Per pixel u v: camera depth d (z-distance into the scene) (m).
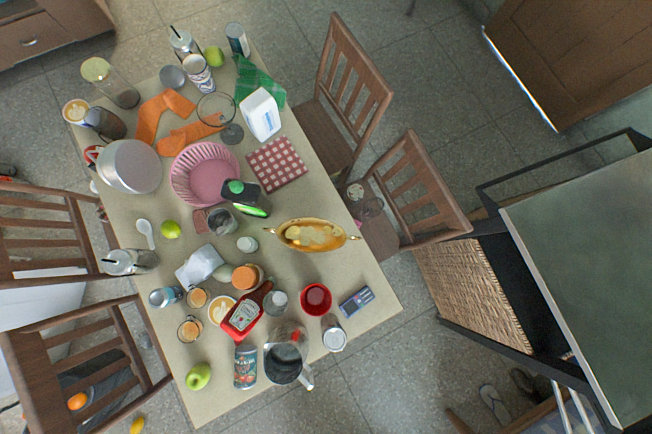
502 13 1.729
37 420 0.623
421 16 1.924
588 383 0.686
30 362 0.669
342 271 0.832
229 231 0.778
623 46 1.314
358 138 1.102
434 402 1.453
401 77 1.825
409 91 1.807
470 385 1.474
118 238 0.829
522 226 0.696
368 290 0.809
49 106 1.703
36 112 1.693
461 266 1.064
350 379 1.461
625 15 1.260
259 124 0.795
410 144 0.806
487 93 1.823
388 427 1.423
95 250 1.546
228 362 0.773
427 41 1.886
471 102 1.806
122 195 0.855
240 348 0.758
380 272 0.835
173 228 0.791
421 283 1.570
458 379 1.478
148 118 0.899
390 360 1.485
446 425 1.433
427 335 1.516
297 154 0.890
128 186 0.737
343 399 1.441
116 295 1.503
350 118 1.755
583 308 0.662
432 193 0.815
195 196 0.858
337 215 0.865
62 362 0.742
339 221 0.861
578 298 0.666
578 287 0.671
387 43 1.872
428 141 1.742
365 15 1.911
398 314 1.533
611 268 0.683
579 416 1.071
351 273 0.832
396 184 1.680
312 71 1.812
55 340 0.755
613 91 1.421
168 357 0.771
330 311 0.809
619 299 0.669
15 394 1.396
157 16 1.854
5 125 1.670
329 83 1.094
